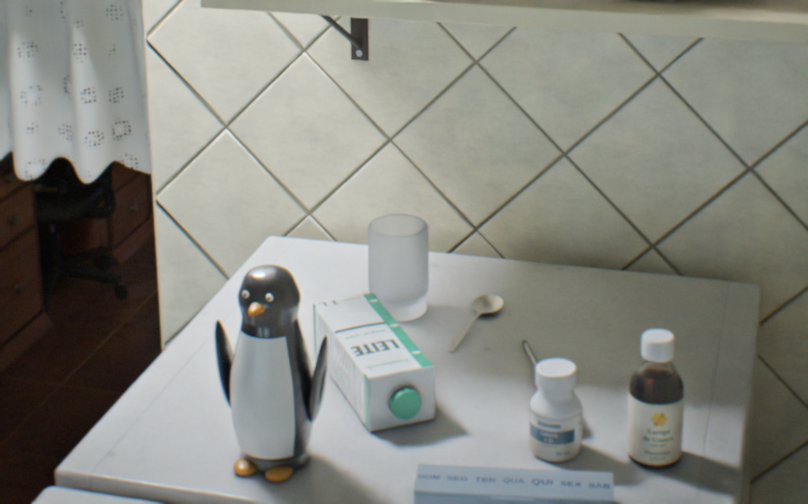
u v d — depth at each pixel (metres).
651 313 1.729
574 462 1.418
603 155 1.861
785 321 1.850
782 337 1.856
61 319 5.589
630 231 1.875
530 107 1.871
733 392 1.545
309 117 1.954
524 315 1.728
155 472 1.406
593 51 1.832
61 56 2.141
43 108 2.147
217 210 2.024
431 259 1.886
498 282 1.817
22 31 2.106
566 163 1.876
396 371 1.470
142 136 2.158
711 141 1.820
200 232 2.039
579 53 1.837
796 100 1.780
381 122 1.929
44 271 5.773
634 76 1.826
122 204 6.120
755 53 1.780
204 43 1.968
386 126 1.929
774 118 1.792
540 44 1.847
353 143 1.947
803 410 1.872
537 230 1.908
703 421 1.489
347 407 1.524
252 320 1.373
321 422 1.495
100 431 1.480
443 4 1.552
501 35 1.858
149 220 6.378
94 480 1.401
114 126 2.146
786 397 1.874
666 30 1.497
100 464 1.420
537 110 1.869
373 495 1.366
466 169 1.913
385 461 1.423
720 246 1.849
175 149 2.019
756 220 1.829
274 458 1.392
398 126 1.924
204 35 1.966
